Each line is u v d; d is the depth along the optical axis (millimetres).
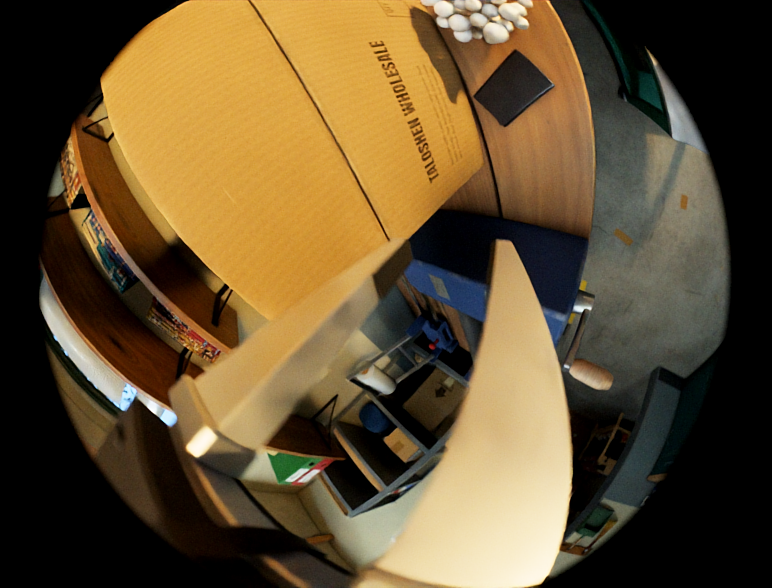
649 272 517
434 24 136
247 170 111
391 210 210
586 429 1711
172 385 393
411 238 429
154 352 403
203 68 54
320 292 75
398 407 1429
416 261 376
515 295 50
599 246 772
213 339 413
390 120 170
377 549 642
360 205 184
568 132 155
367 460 915
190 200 90
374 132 166
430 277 374
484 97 198
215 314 498
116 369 194
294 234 150
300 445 735
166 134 61
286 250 149
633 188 425
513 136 222
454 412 1040
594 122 409
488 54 143
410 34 131
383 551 618
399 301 1194
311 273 169
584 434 1676
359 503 763
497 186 311
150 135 52
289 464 742
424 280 404
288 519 800
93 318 169
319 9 73
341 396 1147
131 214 280
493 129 236
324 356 61
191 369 546
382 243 216
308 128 129
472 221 379
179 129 66
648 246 474
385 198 200
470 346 711
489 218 363
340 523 898
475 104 222
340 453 909
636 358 771
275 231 139
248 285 134
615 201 553
